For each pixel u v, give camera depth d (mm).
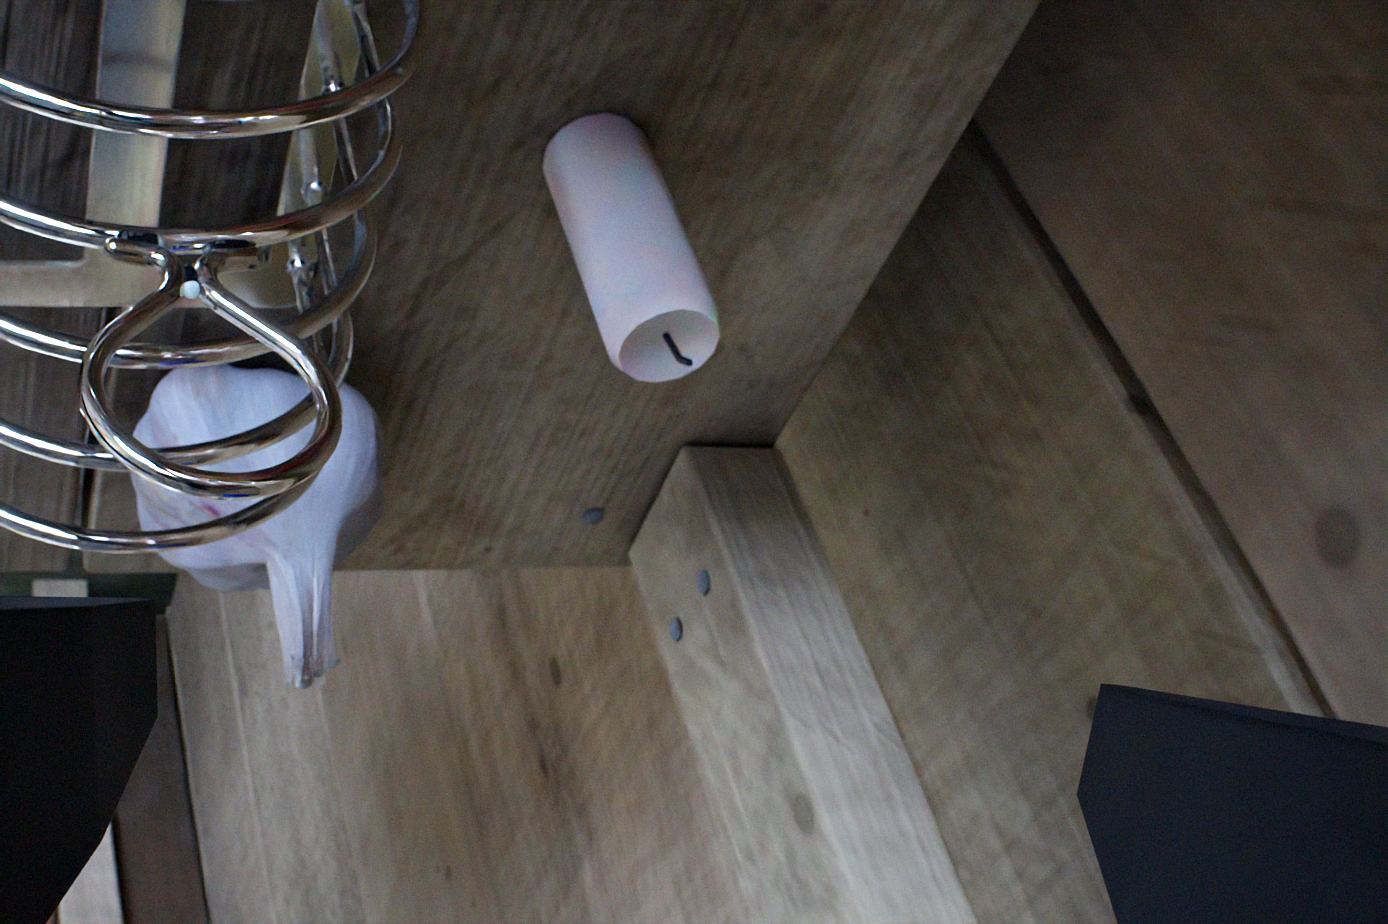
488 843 798
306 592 320
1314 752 88
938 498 461
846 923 339
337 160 307
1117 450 393
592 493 421
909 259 475
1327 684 332
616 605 662
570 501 420
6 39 261
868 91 336
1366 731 89
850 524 502
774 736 368
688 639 408
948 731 454
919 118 347
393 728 946
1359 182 325
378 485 346
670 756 615
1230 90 359
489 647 797
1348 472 328
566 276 353
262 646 1287
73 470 353
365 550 410
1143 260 387
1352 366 327
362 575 1008
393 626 946
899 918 337
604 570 673
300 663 313
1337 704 329
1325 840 86
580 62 307
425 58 294
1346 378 329
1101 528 398
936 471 462
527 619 751
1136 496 387
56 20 261
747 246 364
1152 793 107
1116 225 396
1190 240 372
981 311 444
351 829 1035
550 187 319
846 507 505
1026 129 428
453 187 322
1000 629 434
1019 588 427
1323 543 334
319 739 1111
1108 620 395
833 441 512
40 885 96
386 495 395
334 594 1071
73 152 285
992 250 440
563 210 312
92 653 101
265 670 1276
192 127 187
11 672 90
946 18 326
